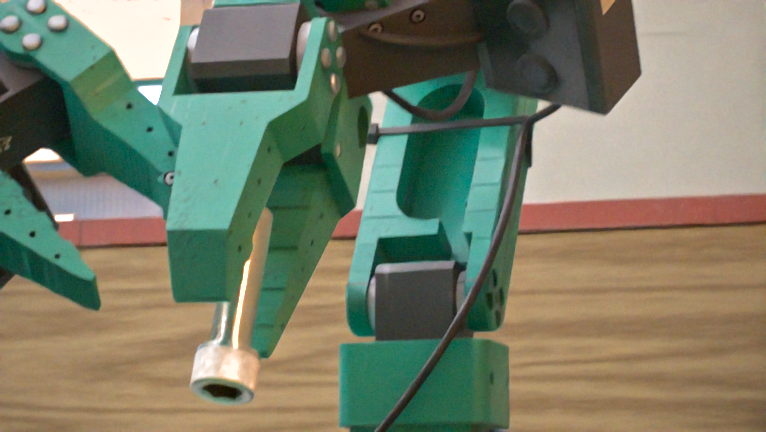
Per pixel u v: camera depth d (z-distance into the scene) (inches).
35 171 695.62
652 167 232.03
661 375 100.79
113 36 488.83
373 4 22.02
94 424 106.41
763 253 100.85
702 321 100.86
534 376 102.10
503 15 21.73
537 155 235.07
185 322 106.40
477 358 25.84
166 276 107.08
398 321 26.45
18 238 20.78
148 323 106.81
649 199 102.16
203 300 19.71
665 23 234.80
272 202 21.98
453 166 28.71
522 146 27.54
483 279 26.07
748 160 229.88
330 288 105.12
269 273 21.36
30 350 107.90
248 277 20.58
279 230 21.76
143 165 21.57
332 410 103.92
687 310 101.12
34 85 21.90
